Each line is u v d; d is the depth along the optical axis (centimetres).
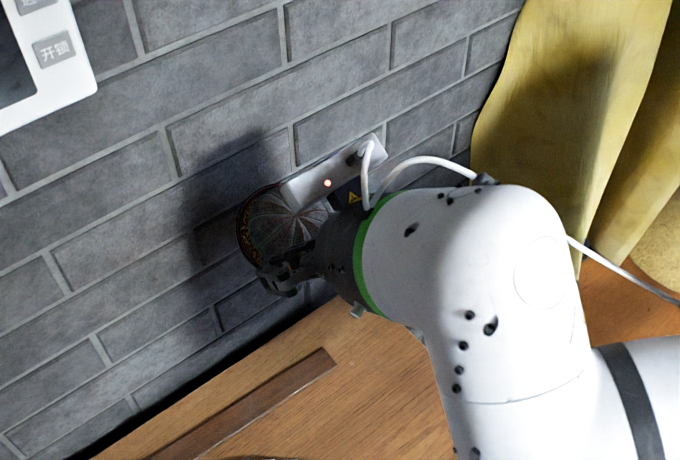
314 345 89.8
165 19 53.4
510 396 37.6
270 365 87.7
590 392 38.9
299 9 62.4
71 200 58.0
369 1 68.0
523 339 36.9
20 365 65.9
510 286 36.4
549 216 37.6
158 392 85.8
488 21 84.6
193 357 86.5
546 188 107.2
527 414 37.7
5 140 50.1
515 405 37.7
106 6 49.1
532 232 36.4
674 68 102.7
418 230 40.4
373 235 45.0
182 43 56.4
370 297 46.2
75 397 74.9
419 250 39.5
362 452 79.5
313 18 64.3
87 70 48.7
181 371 86.4
